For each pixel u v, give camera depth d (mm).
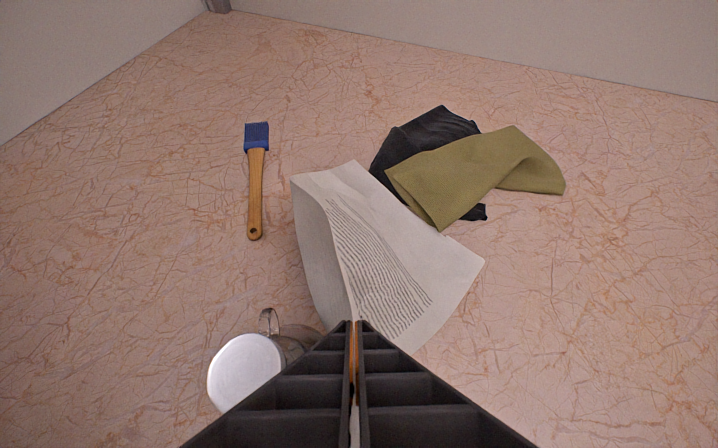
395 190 352
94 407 237
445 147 377
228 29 592
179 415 234
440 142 386
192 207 347
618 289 295
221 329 271
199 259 310
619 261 312
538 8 451
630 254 317
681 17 403
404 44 563
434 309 279
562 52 488
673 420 235
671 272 306
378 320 258
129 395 242
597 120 442
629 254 317
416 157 369
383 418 65
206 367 254
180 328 271
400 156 371
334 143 410
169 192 360
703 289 296
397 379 80
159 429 229
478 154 386
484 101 466
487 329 273
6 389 243
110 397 241
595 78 502
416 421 66
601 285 297
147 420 232
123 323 273
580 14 439
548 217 343
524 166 374
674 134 425
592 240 326
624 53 459
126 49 514
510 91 481
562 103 464
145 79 493
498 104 462
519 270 306
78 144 405
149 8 529
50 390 243
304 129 426
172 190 361
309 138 415
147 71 506
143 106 452
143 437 226
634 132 427
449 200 326
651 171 385
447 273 302
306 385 79
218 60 527
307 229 178
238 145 406
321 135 419
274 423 64
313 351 94
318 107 454
